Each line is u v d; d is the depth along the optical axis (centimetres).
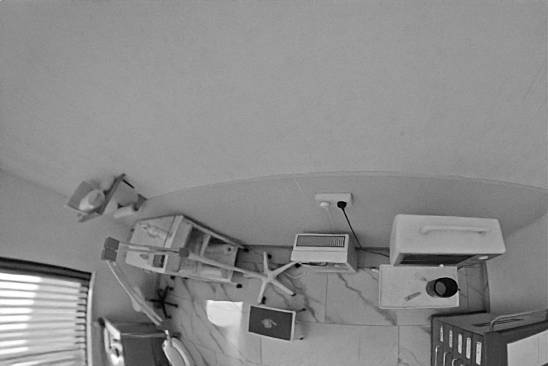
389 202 86.0
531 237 102.6
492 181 64.4
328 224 113.2
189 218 95.7
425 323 146.7
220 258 146.4
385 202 86.0
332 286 157.5
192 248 108.5
